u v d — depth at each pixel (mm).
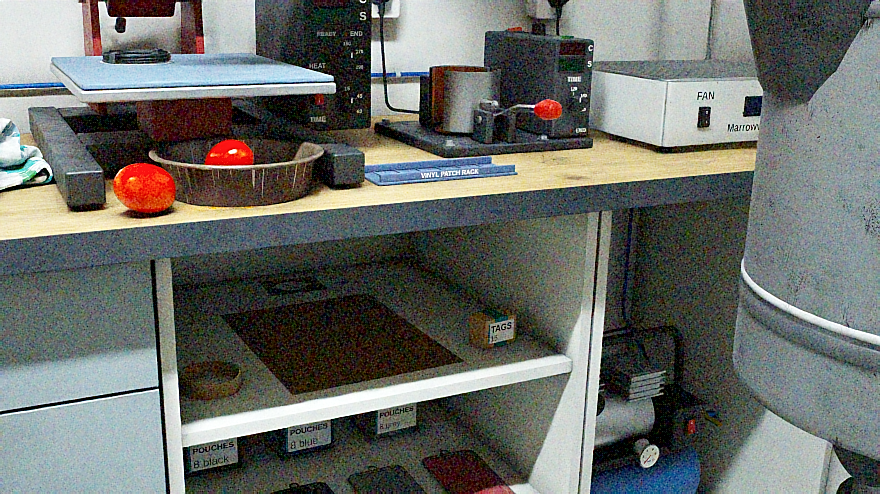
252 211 1010
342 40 1329
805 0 661
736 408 1860
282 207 1030
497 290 1531
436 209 1091
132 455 1052
